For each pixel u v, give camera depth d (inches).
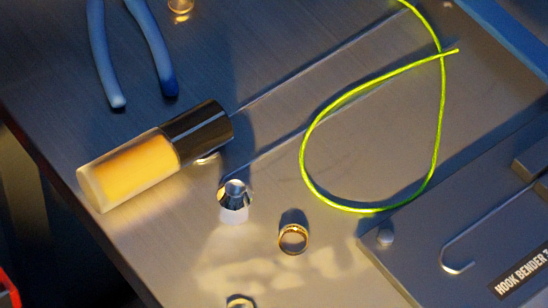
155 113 30.23
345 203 28.99
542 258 27.98
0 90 30.30
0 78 30.54
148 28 31.31
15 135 30.54
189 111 28.71
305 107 30.73
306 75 31.39
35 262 47.75
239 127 30.17
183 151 28.20
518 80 31.85
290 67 31.51
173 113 30.28
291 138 29.95
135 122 30.01
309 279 27.62
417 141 30.33
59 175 28.88
